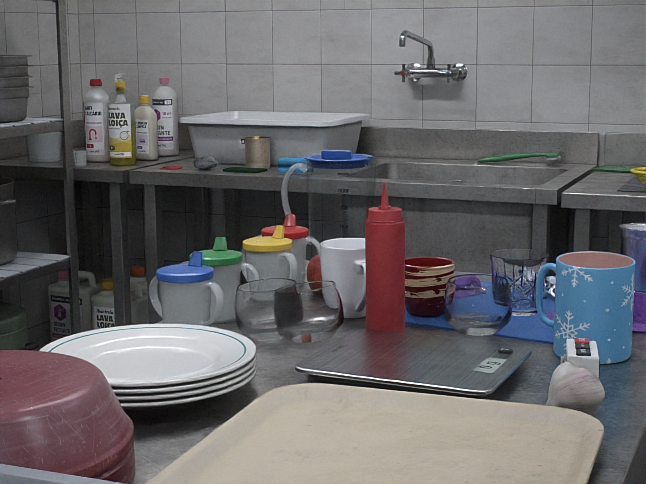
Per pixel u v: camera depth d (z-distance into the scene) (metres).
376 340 1.446
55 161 3.754
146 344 1.386
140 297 3.789
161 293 3.570
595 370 1.265
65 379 1.029
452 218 3.181
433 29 3.701
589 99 3.548
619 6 3.466
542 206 3.039
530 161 3.627
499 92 3.653
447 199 3.177
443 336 1.540
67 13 4.147
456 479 1.029
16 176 3.648
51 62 4.077
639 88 3.484
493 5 3.613
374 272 1.518
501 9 3.605
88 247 4.264
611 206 2.889
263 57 3.950
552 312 1.644
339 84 3.858
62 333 3.977
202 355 1.347
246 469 1.057
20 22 3.903
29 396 0.981
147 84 4.145
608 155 3.530
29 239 4.025
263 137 3.547
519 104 3.634
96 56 4.208
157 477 1.001
